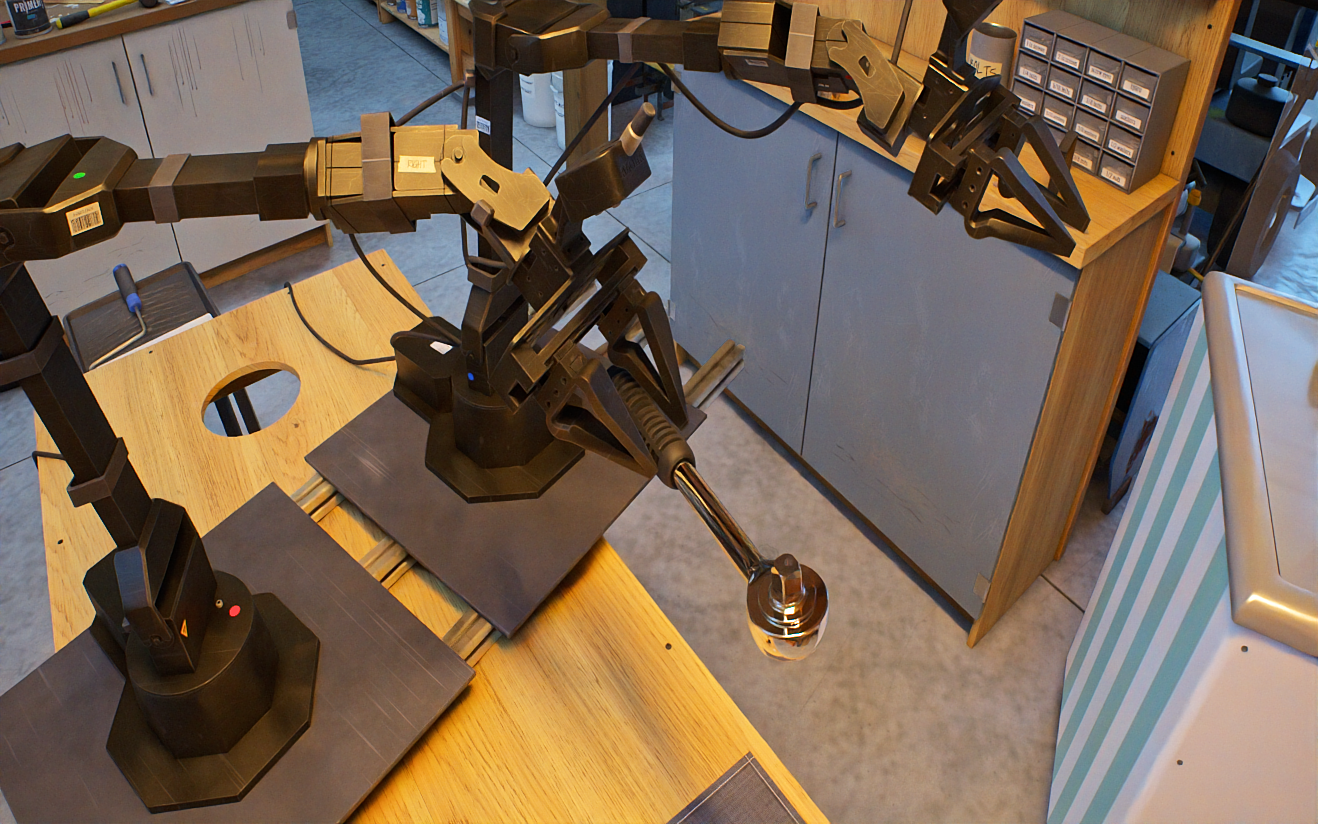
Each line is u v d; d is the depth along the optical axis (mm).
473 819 730
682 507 2254
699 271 2395
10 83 2291
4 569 2041
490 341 925
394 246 3229
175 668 676
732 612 2008
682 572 2095
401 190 527
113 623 750
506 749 781
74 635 852
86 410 592
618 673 843
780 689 1856
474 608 853
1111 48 1480
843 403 2041
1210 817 972
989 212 568
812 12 612
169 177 506
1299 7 3196
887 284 1804
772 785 756
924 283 1715
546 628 881
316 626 827
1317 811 890
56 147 513
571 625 885
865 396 1968
